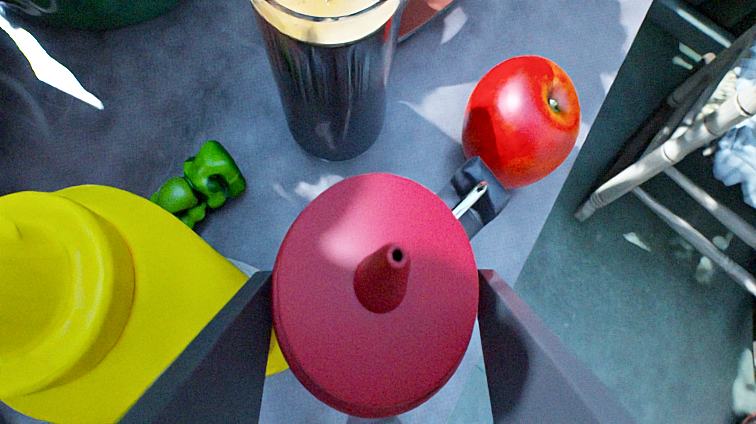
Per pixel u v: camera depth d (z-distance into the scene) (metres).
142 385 0.106
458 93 0.297
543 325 0.073
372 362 0.084
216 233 0.263
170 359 0.109
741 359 1.073
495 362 0.091
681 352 1.065
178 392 0.055
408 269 0.061
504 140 0.229
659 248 1.119
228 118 0.280
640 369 1.048
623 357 1.051
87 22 0.274
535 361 0.068
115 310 0.093
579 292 1.077
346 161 0.280
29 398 0.098
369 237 0.090
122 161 0.268
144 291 0.103
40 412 0.101
